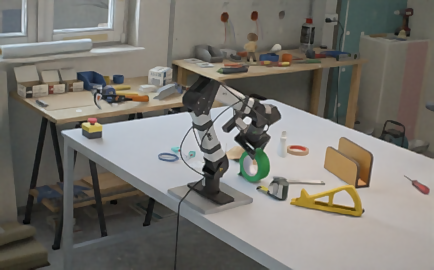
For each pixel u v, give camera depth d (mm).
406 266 2247
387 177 3006
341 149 3029
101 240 3508
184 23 4483
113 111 3706
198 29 4567
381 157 3247
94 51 4178
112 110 3718
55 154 4132
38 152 4000
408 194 2839
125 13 4385
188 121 3534
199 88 2508
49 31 4067
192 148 3161
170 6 4452
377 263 2254
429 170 3129
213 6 4592
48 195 3940
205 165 2646
